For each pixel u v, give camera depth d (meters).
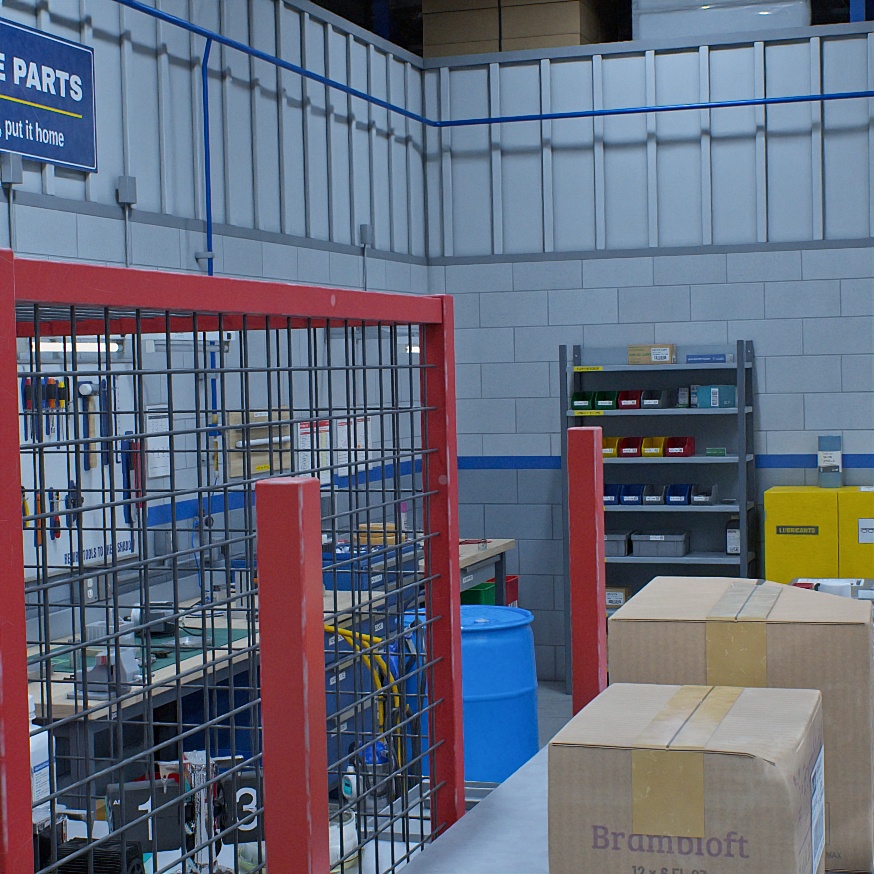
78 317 2.077
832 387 9.275
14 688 1.147
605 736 1.171
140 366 1.355
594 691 1.981
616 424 9.631
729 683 1.395
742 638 1.390
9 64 5.797
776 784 1.120
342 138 8.783
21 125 5.865
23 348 5.054
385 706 6.169
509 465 9.865
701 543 9.511
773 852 1.119
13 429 1.149
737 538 9.264
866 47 9.167
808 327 9.300
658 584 1.621
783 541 8.974
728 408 9.080
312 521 1.164
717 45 9.410
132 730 6.561
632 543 9.342
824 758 1.378
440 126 9.798
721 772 1.127
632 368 9.232
